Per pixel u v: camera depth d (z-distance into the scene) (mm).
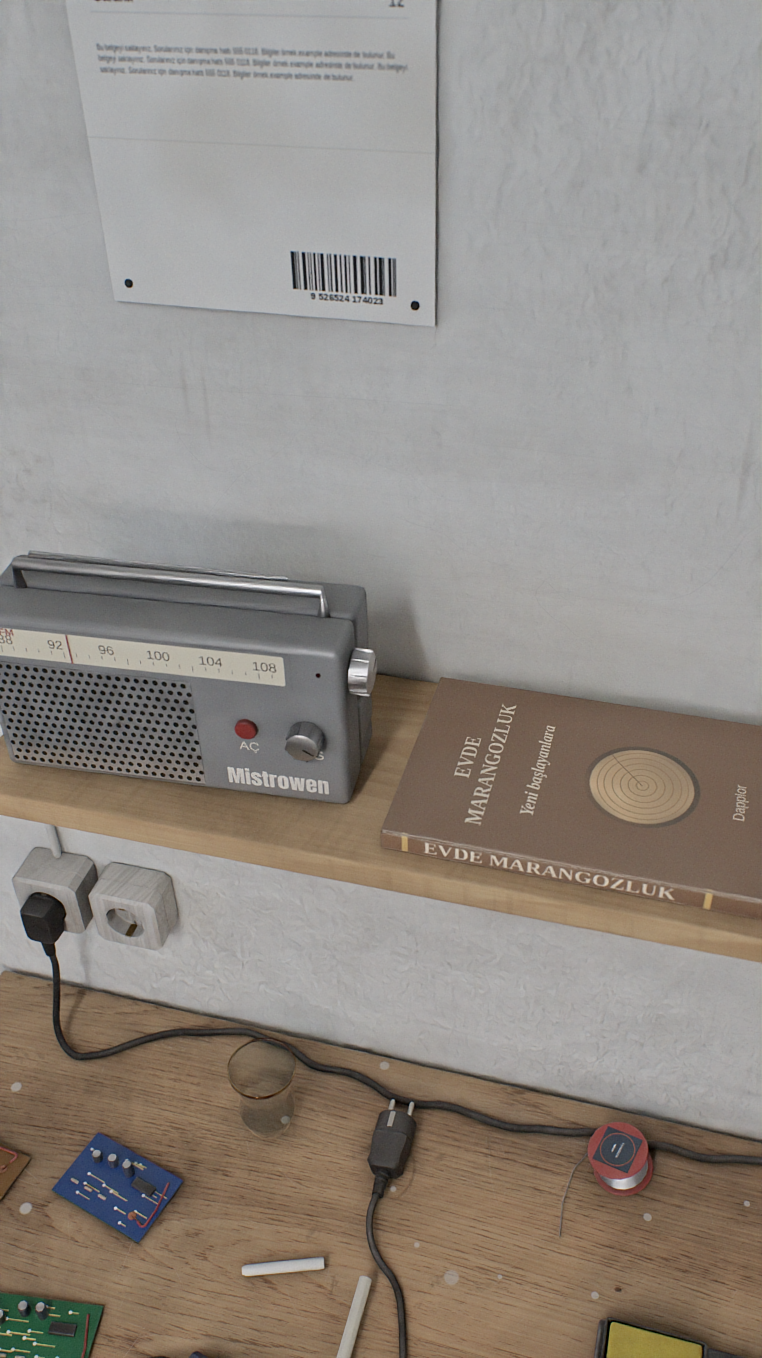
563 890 723
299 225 701
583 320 695
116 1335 988
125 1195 1077
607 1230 1046
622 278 674
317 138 668
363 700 783
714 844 727
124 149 702
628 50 605
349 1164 1101
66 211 743
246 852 768
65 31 676
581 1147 1108
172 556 888
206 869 1102
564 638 835
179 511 861
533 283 690
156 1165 1099
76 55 677
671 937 708
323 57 641
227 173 694
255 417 796
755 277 654
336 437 788
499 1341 976
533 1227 1050
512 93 632
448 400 750
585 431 737
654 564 780
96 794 800
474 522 798
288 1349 976
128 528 883
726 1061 1065
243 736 751
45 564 749
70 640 736
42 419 845
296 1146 1117
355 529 828
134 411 820
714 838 731
